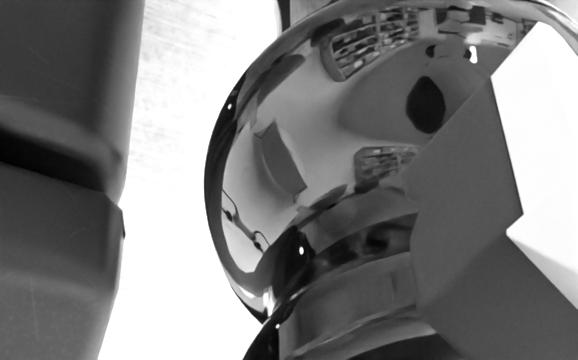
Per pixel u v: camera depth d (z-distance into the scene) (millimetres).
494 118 64
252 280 115
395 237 91
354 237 95
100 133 192
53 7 203
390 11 98
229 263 118
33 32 197
